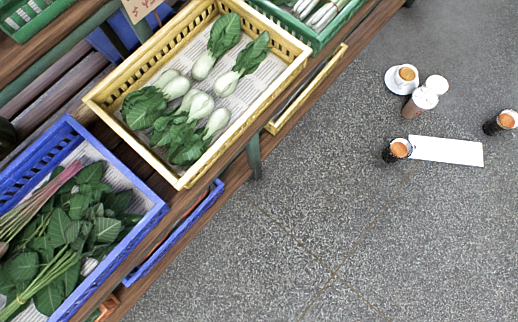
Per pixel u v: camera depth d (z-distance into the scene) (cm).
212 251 103.9
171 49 66.2
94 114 62.2
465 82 118.6
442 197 106.3
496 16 126.8
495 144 111.0
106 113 57.5
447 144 110.7
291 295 99.0
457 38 124.5
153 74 66.6
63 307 46.8
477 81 118.6
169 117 59.0
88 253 48.9
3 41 46.7
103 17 52.5
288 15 60.9
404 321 95.7
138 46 111.8
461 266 99.6
